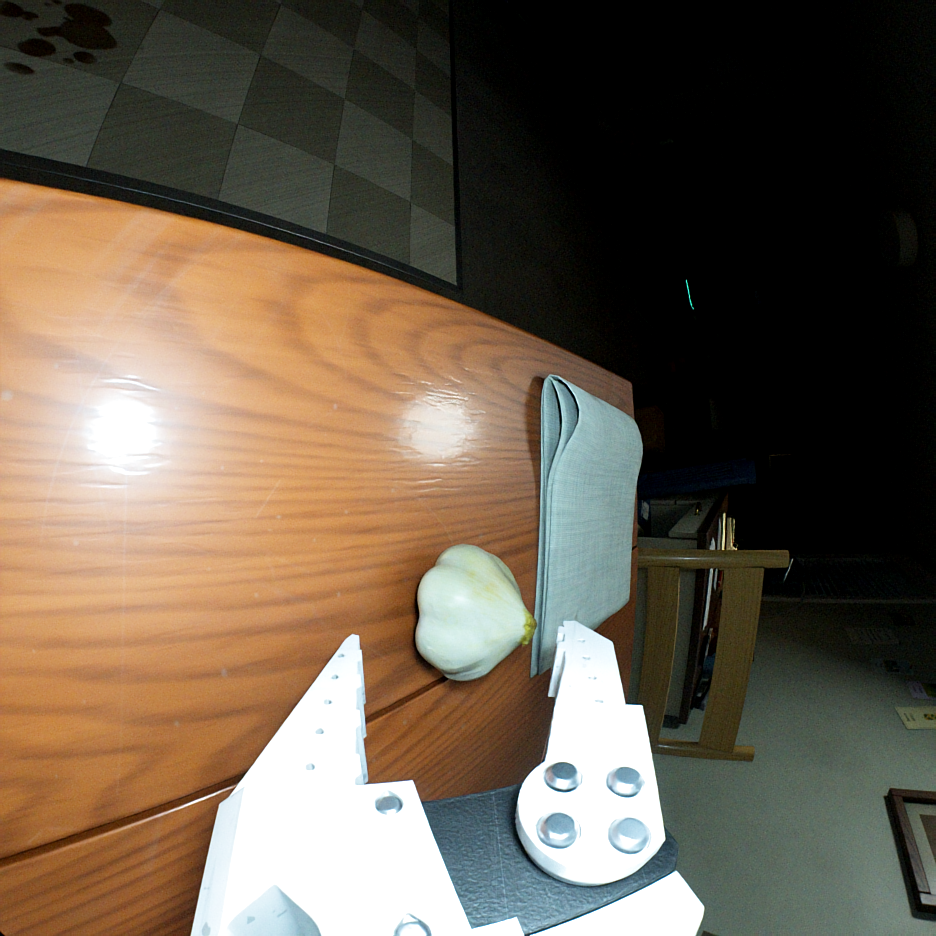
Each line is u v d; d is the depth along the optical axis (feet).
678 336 17.144
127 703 0.203
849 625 3.861
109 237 0.205
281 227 2.652
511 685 0.612
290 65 2.485
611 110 9.940
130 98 1.532
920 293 4.736
